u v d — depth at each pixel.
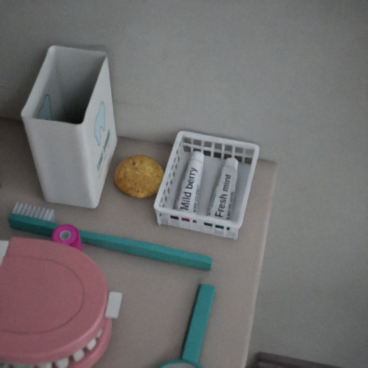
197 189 1.030
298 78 0.938
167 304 0.935
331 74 0.921
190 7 0.883
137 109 1.057
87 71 0.997
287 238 1.244
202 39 0.920
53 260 0.867
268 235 1.250
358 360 1.567
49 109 1.002
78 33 0.959
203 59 0.948
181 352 0.894
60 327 0.812
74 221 1.016
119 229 1.008
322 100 0.961
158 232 1.004
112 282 0.955
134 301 0.938
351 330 1.463
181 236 1.000
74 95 1.043
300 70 0.927
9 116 1.137
